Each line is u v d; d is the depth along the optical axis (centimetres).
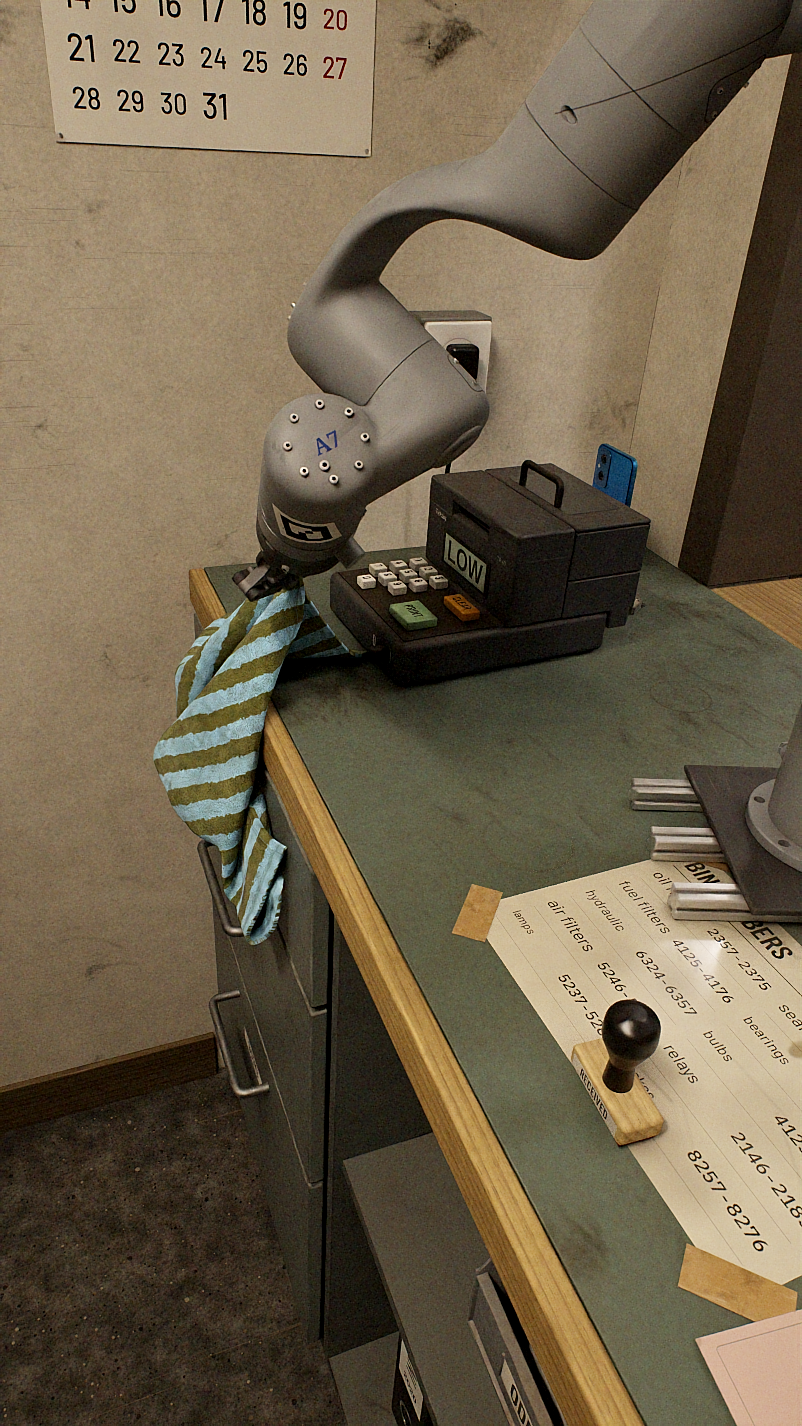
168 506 114.1
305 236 104.3
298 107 97.7
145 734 129.0
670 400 124.1
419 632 95.6
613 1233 50.1
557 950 67.0
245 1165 153.7
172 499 113.9
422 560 108.3
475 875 73.3
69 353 101.8
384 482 60.8
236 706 88.9
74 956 144.1
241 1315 134.6
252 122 96.9
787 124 99.4
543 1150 53.9
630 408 130.4
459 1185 55.9
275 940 100.0
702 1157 54.0
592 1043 58.1
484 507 98.5
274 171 100.0
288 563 72.3
